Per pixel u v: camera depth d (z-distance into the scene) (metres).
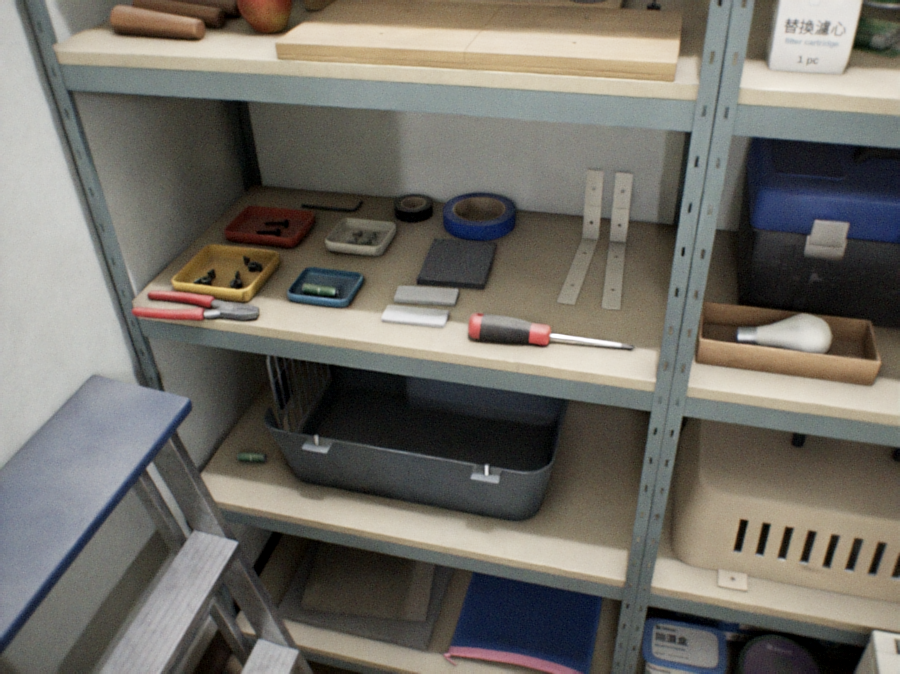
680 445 1.347
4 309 0.924
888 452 1.161
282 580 1.625
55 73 0.910
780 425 0.930
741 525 1.234
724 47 0.709
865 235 0.943
